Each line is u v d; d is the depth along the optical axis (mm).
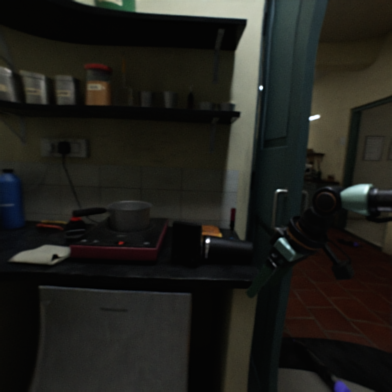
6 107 886
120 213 863
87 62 1033
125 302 717
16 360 867
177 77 1052
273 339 854
